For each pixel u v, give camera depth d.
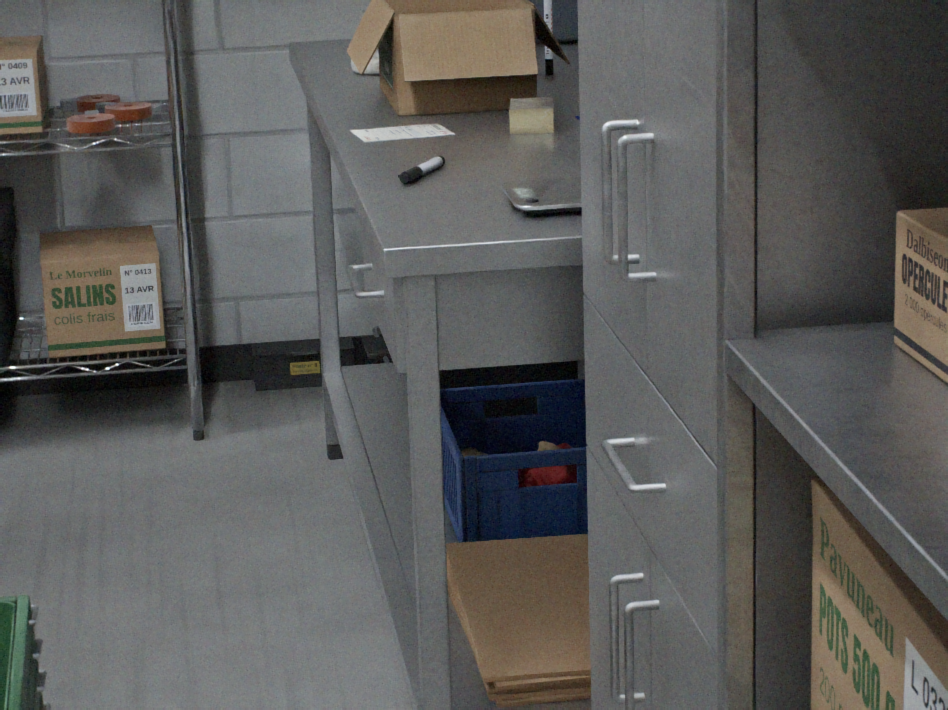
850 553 1.889
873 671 1.839
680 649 2.419
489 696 3.208
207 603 4.142
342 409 4.587
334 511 4.592
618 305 2.626
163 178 5.357
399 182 3.300
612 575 2.785
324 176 4.728
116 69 5.272
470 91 3.829
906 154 2.062
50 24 5.223
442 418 3.949
